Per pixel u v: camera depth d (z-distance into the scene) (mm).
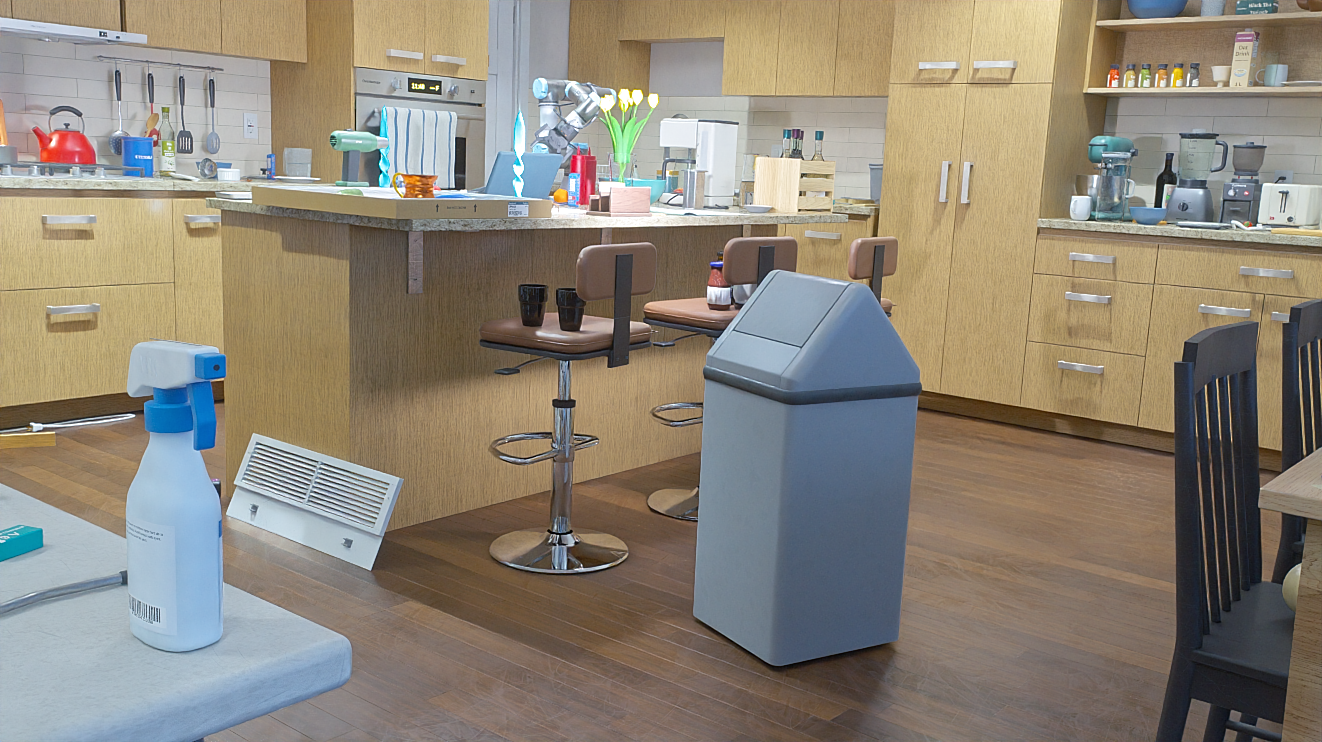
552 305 3896
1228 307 4708
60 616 905
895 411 2703
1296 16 4777
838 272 5779
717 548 2818
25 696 776
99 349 4624
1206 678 1704
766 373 2616
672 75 7086
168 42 5010
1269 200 4805
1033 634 2954
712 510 2828
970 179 5311
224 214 3620
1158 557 3606
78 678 804
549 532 3378
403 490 3529
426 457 3578
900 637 2893
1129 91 5183
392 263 3379
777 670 2671
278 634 888
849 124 6378
